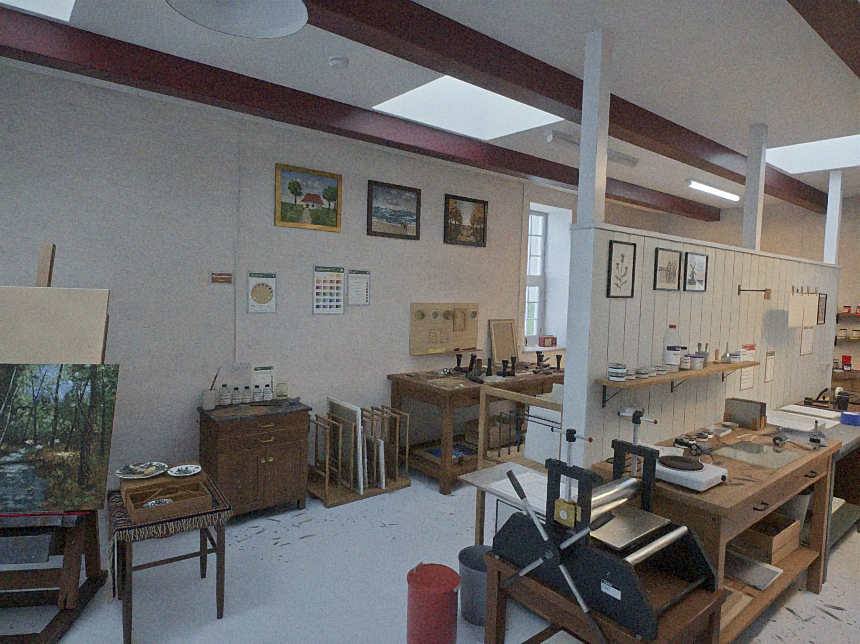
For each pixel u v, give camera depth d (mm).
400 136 3795
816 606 2943
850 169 4842
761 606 2499
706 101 3254
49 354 2764
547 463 1918
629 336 2665
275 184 4089
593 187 2422
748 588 2650
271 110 3185
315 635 2568
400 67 2892
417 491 4404
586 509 1801
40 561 2402
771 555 2864
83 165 3307
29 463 2643
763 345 3855
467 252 5446
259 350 4108
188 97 2983
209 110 3736
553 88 2828
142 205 3530
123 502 2633
